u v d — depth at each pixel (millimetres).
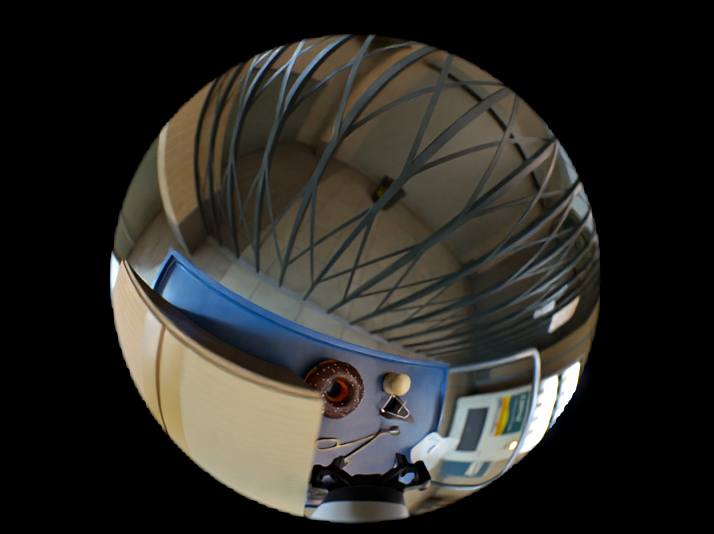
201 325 150
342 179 1839
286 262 629
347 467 133
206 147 249
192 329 83
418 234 2233
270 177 1209
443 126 1183
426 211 2472
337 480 58
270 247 951
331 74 94
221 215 736
